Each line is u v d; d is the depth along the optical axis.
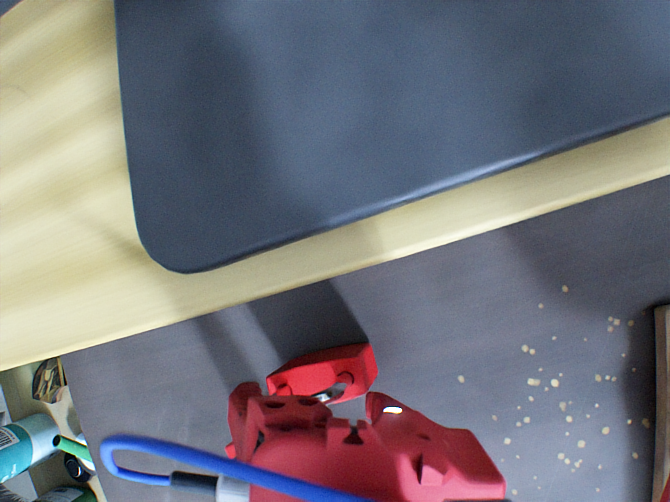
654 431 0.203
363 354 0.216
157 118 0.158
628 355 0.207
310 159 0.144
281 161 0.147
